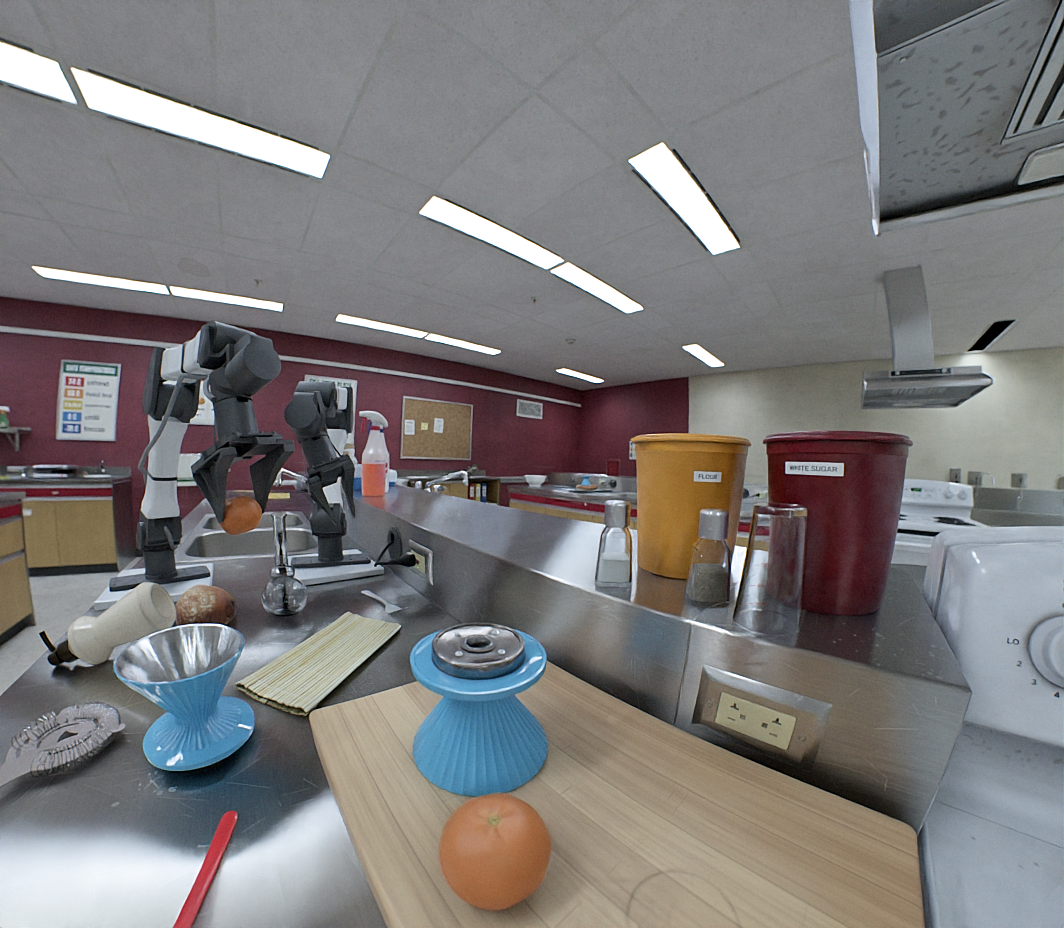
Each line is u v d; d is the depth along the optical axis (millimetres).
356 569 780
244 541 1076
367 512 988
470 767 212
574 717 299
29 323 1905
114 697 241
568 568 466
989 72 213
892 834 130
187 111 892
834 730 194
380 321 3700
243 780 205
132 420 2682
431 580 668
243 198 1493
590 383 6845
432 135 1287
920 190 426
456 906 122
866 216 1425
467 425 5704
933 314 2221
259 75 835
